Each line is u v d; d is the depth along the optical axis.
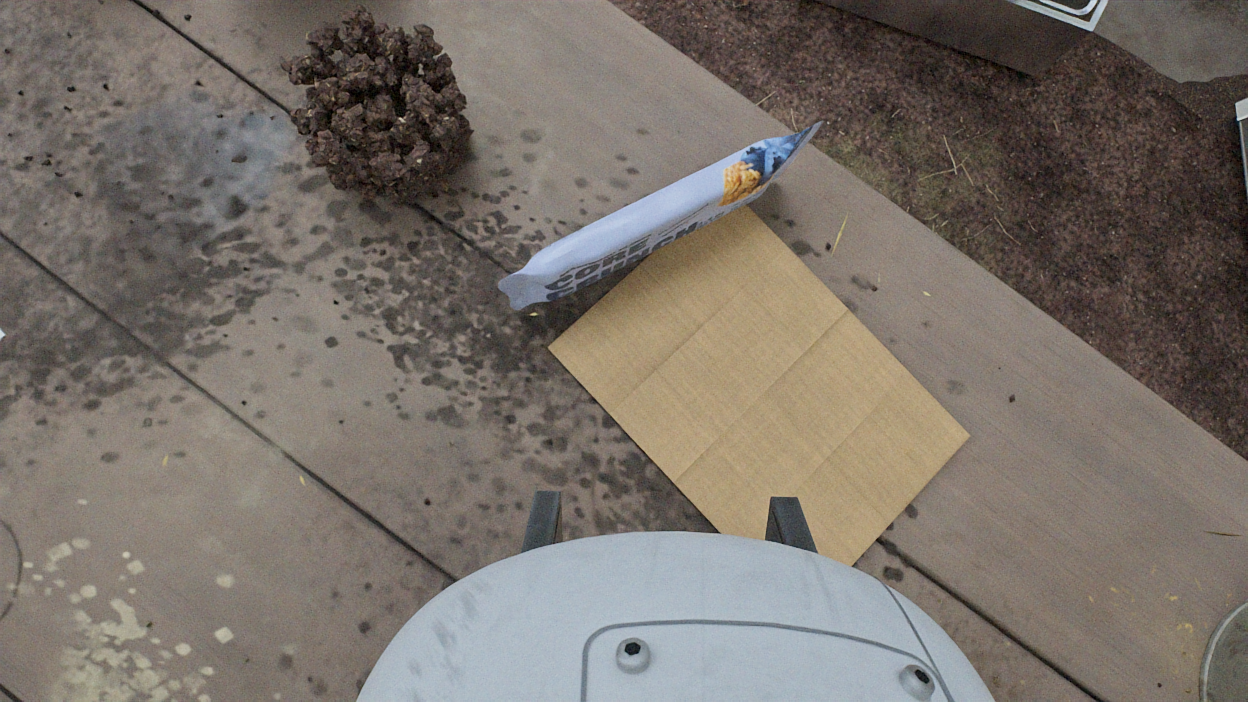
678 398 0.334
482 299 0.338
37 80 0.336
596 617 0.064
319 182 0.341
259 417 0.320
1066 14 1.123
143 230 0.328
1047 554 0.342
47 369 0.315
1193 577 0.346
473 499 0.323
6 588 0.299
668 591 0.066
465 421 0.328
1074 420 0.354
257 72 0.348
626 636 0.061
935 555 0.337
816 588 0.069
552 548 0.077
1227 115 1.338
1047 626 0.336
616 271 0.346
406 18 0.360
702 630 0.061
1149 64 1.341
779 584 0.069
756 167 0.303
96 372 0.317
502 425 0.329
